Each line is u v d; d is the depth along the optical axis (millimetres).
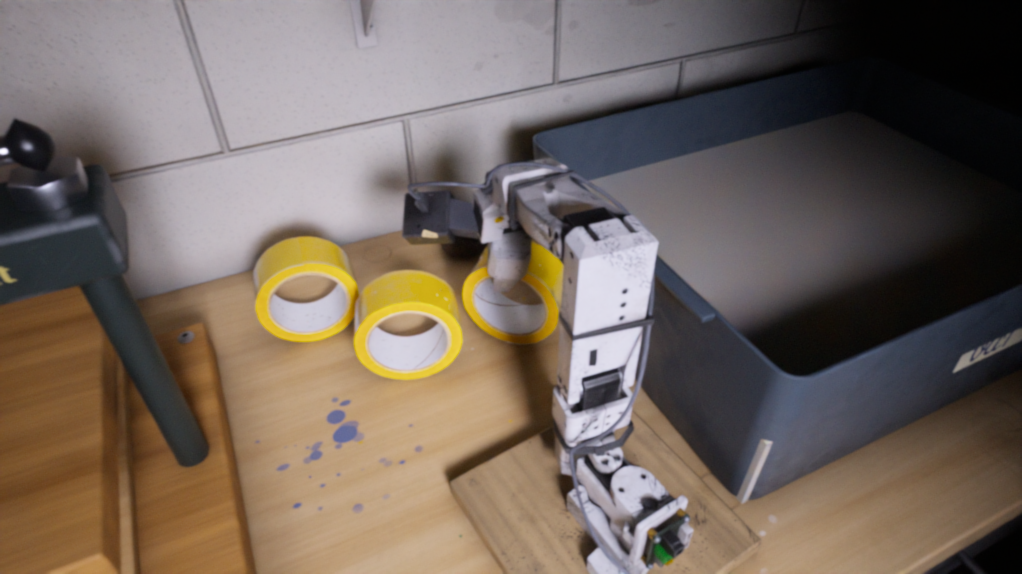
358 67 727
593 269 394
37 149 361
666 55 902
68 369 465
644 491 470
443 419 635
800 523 550
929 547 534
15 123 357
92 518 377
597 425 489
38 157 364
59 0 578
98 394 448
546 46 814
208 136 700
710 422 557
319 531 547
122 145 669
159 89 654
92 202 383
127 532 483
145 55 631
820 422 509
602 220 419
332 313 723
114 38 612
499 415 638
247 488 579
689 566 504
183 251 764
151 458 550
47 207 373
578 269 391
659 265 543
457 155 850
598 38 839
